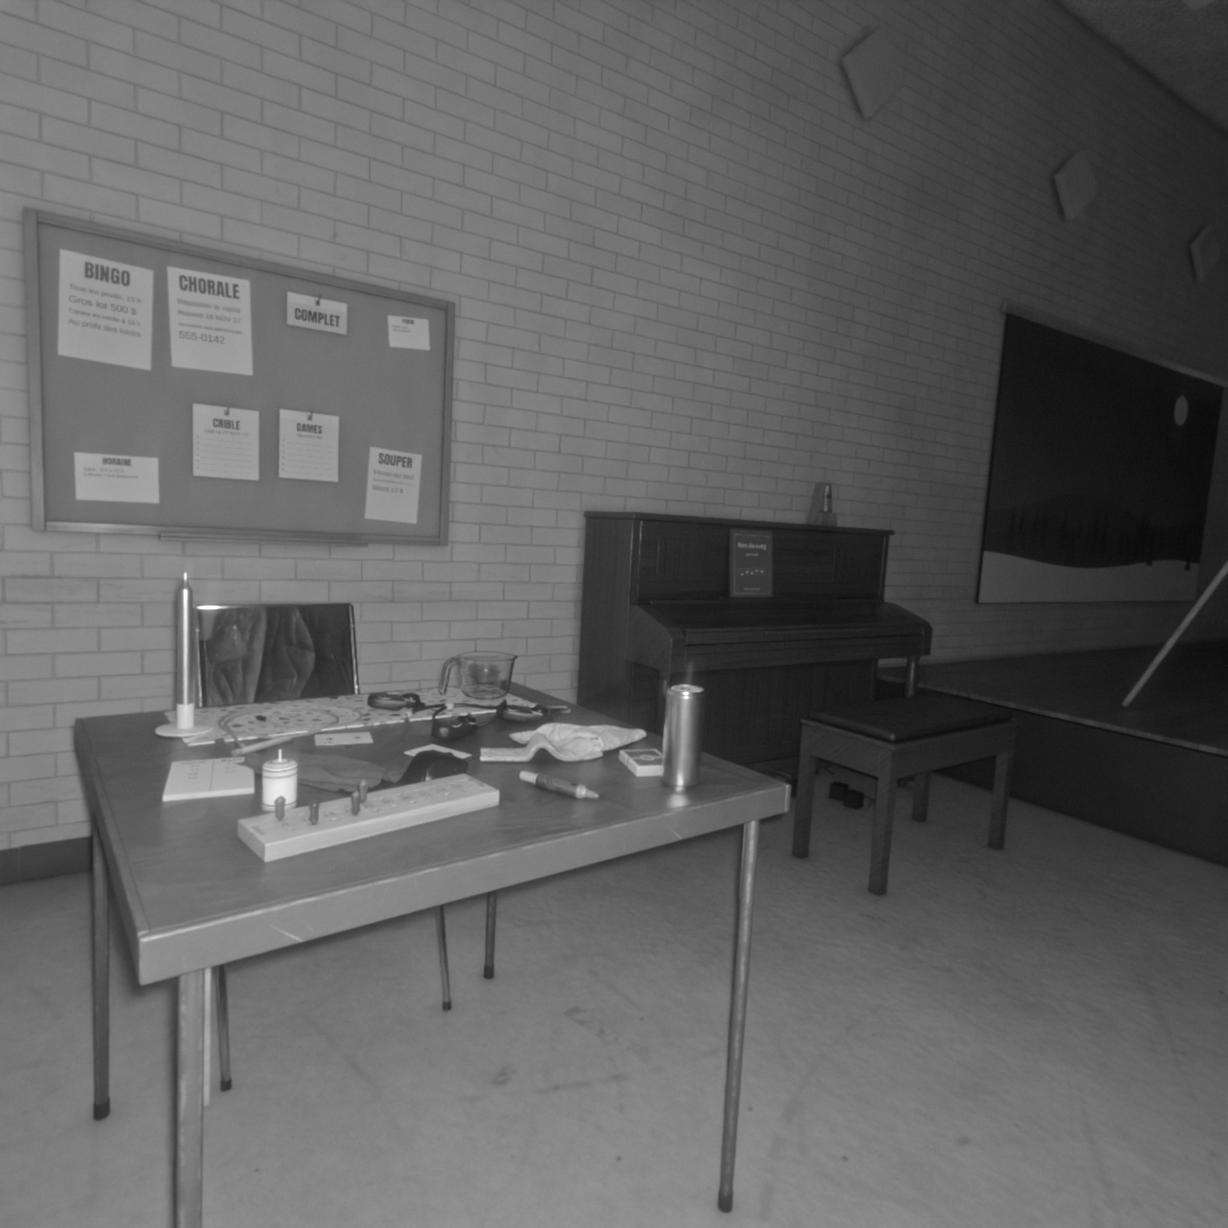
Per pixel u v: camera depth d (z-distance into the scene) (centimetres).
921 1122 150.0
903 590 431.7
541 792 109.6
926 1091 158.5
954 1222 128.5
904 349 408.9
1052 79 451.1
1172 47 479.2
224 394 238.5
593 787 112.9
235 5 230.0
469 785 105.0
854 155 373.0
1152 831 304.0
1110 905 247.6
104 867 136.0
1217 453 629.0
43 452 215.6
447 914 218.2
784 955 206.5
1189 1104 159.7
